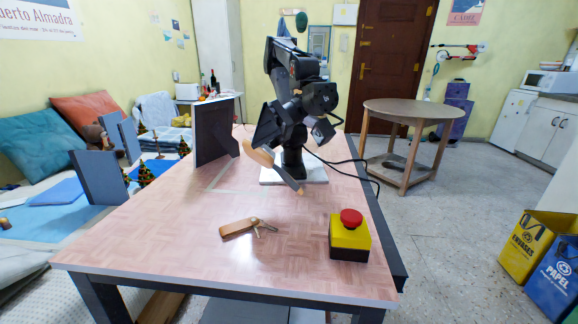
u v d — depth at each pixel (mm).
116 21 1770
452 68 3272
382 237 470
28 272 614
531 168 2808
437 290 1299
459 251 1567
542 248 1220
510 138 3206
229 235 459
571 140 2446
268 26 3277
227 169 726
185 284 381
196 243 441
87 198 975
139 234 459
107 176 925
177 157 1460
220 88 3165
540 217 1346
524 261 1314
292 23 3233
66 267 398
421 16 3055
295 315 937
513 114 3181
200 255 415
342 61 3373
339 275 383
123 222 490
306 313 945
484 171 2704
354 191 623
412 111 2009
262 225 479
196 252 421
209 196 587
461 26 3056
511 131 3197
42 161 1156
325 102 470
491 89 3335
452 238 1680
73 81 1479
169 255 413
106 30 1690
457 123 3258
